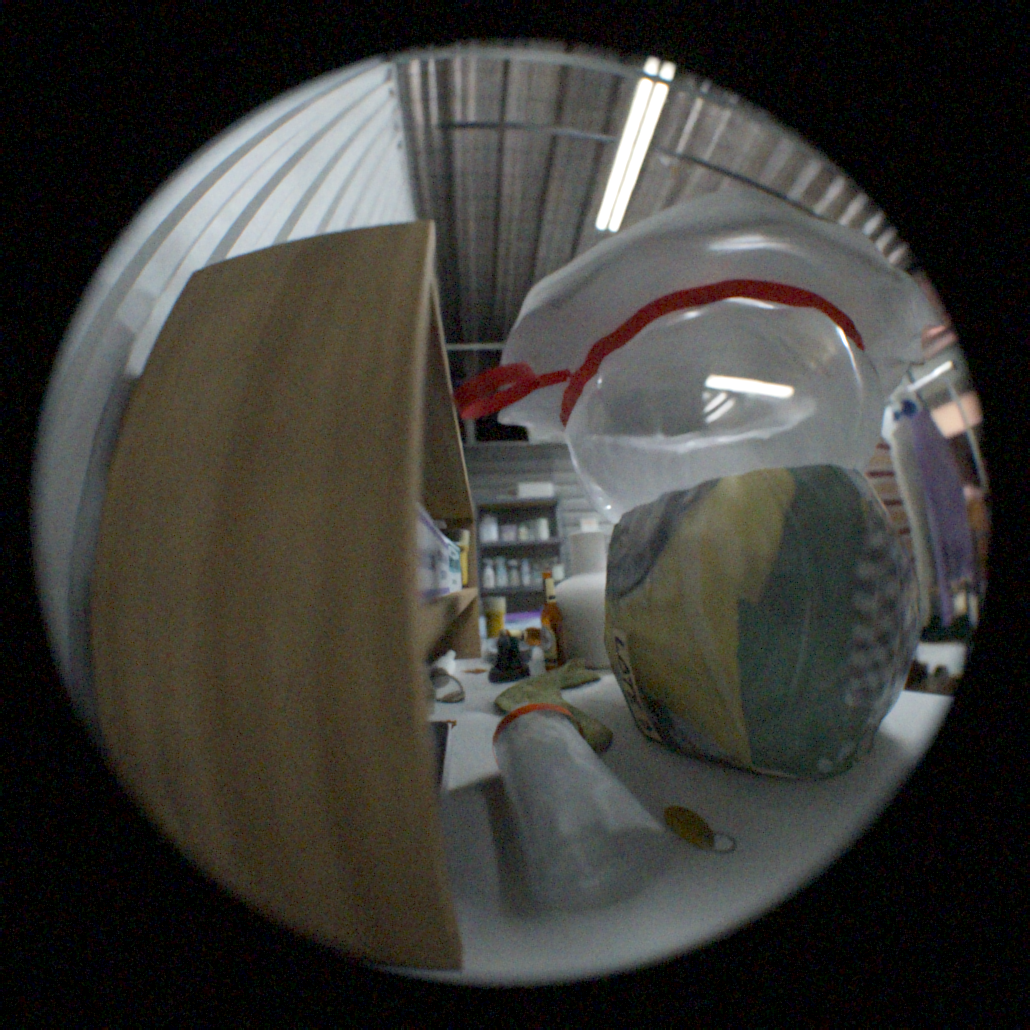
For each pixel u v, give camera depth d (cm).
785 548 17.2
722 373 19.4
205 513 11.4
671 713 25.2
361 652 10.8
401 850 8.9
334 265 15.3
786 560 17.1
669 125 102.6
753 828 14.2
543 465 337.4
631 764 27.4
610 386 26.6
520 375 22.5
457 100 94.7
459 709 47.1
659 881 12.2
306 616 10.9
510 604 303.1
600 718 40.0
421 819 9.4
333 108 30.2
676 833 15.9
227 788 8.6
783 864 9.8
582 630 64.2
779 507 18.2
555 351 29.8
